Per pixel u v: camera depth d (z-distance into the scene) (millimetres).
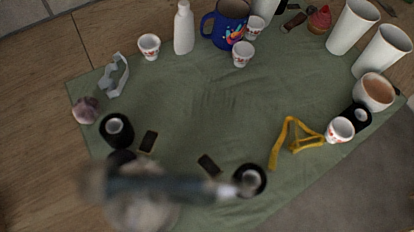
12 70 502
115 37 570
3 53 525
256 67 554
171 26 602
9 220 353
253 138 464
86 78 504
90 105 429
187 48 543
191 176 172
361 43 633
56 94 480
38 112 457
